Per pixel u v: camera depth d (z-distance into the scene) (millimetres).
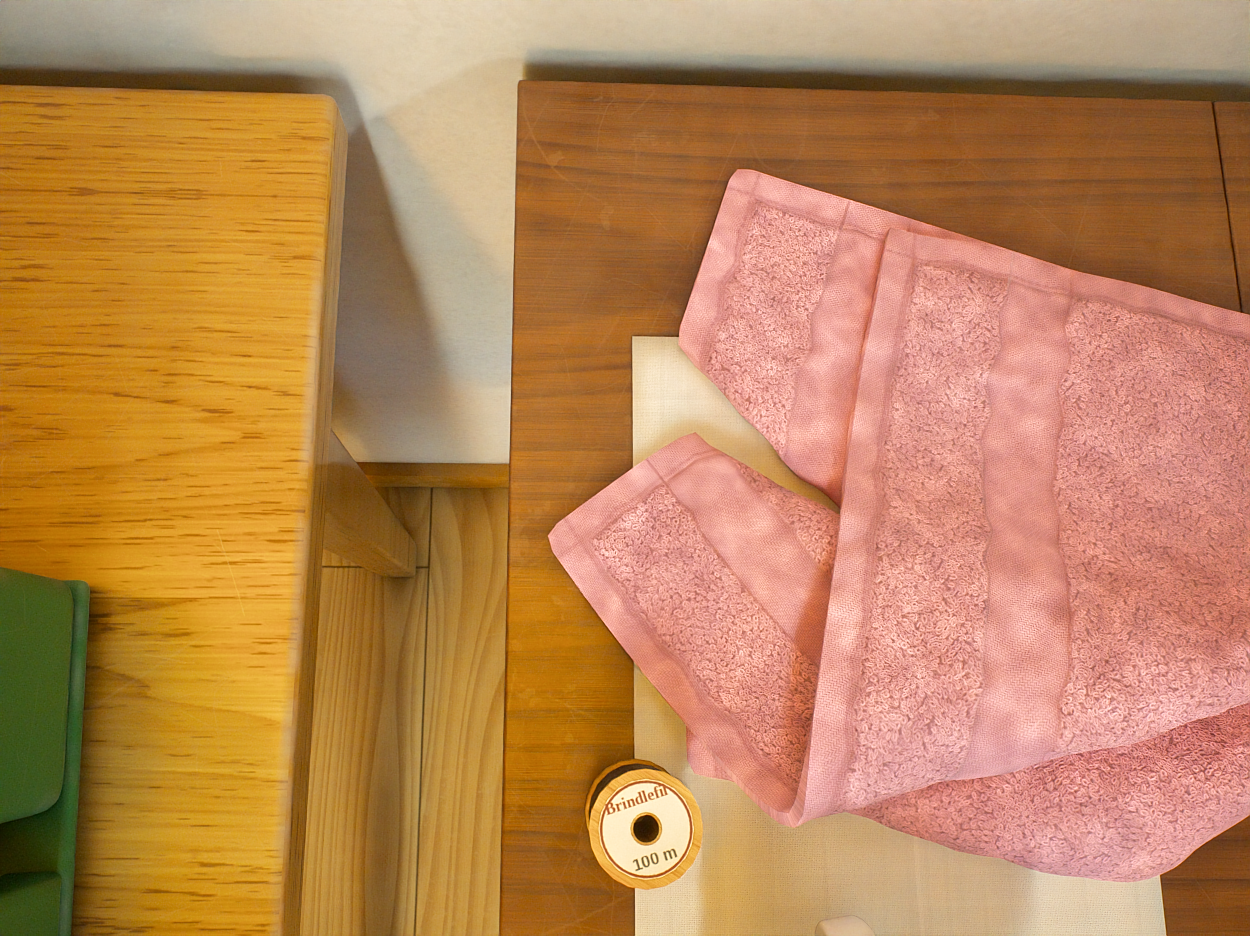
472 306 607
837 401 319
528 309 334
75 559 319
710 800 303
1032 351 322
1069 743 265
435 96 391
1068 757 280
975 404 318
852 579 280
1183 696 261
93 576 319
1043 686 265
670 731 307
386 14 343
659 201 345
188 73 376
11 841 290
